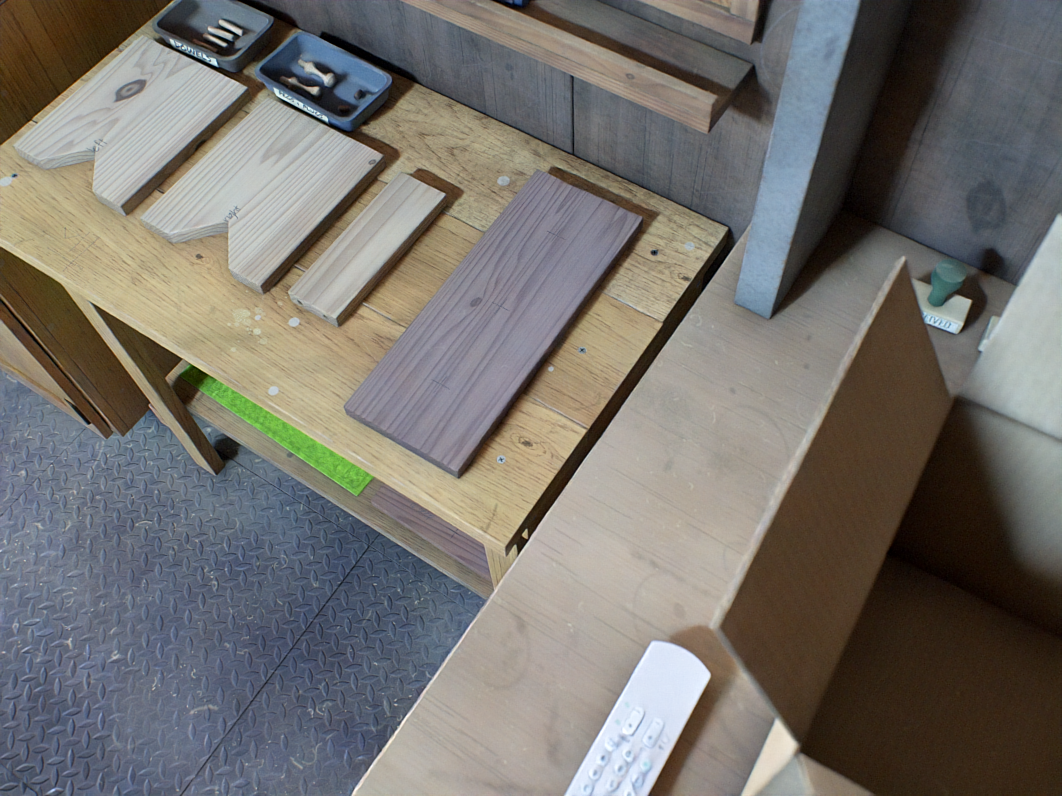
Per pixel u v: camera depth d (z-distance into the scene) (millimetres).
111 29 1360
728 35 900
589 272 1079
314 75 1264
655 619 807
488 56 1141
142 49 1274
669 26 955
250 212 1136
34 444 1891
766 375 914
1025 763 740
